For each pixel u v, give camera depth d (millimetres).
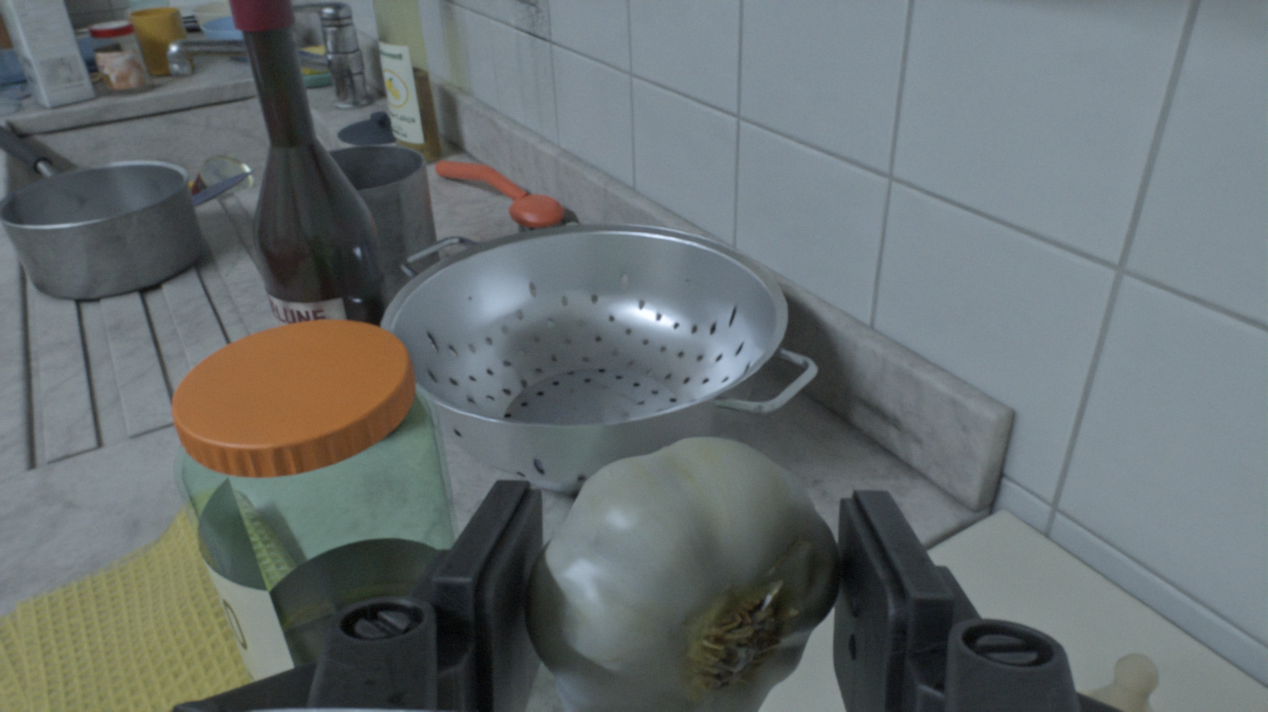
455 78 1126
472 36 1036
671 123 727
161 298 822
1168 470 436
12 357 729
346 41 1256
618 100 789
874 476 565
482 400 610
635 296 670
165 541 515
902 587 109
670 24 686
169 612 462
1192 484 427
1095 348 452
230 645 442
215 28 1583
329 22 1239
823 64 557
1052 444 492
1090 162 423
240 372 339
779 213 640
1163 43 379
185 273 854
